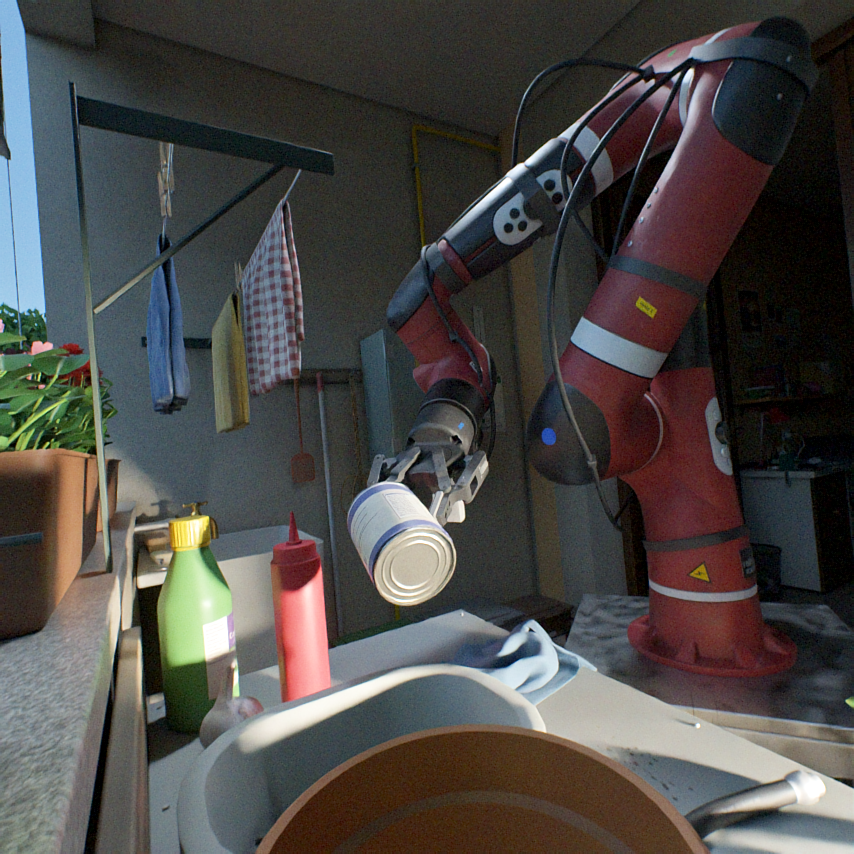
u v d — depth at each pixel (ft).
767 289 11.819
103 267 5.584
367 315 7.200
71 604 1.471
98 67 5.677
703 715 1.783
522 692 1.656
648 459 2.243
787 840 1.011
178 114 6.076
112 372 5.567
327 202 6.992
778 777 1.186
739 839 1.024
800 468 9.956
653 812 0.578
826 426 12.950
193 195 6.107
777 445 11.616
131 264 5.725
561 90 7.289
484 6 6.003
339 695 1.224
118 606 1.648
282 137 6.720
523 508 8.463
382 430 6.645
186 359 5.957
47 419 1.919
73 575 1.724
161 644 1.632
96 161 5.611
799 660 2.070
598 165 1.955
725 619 2.090
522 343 8.393
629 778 0.615
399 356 6.512
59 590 1.433
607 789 0.645
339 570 6.759
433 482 1.775
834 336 13.512
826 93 8.264
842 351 13.715
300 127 6.857
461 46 6.587
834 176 11.304
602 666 2.167
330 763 1.180
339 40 6.316
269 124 6.640
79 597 1.544
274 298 2.956
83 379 3.387
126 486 5.569
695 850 0.505
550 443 1.956
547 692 1.654
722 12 5.305
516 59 6.903
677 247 1.606
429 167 7.906
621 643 2.376
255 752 1.093
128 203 5.747
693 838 0.516
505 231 2.005
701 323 2.221
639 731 1.409
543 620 7.004
